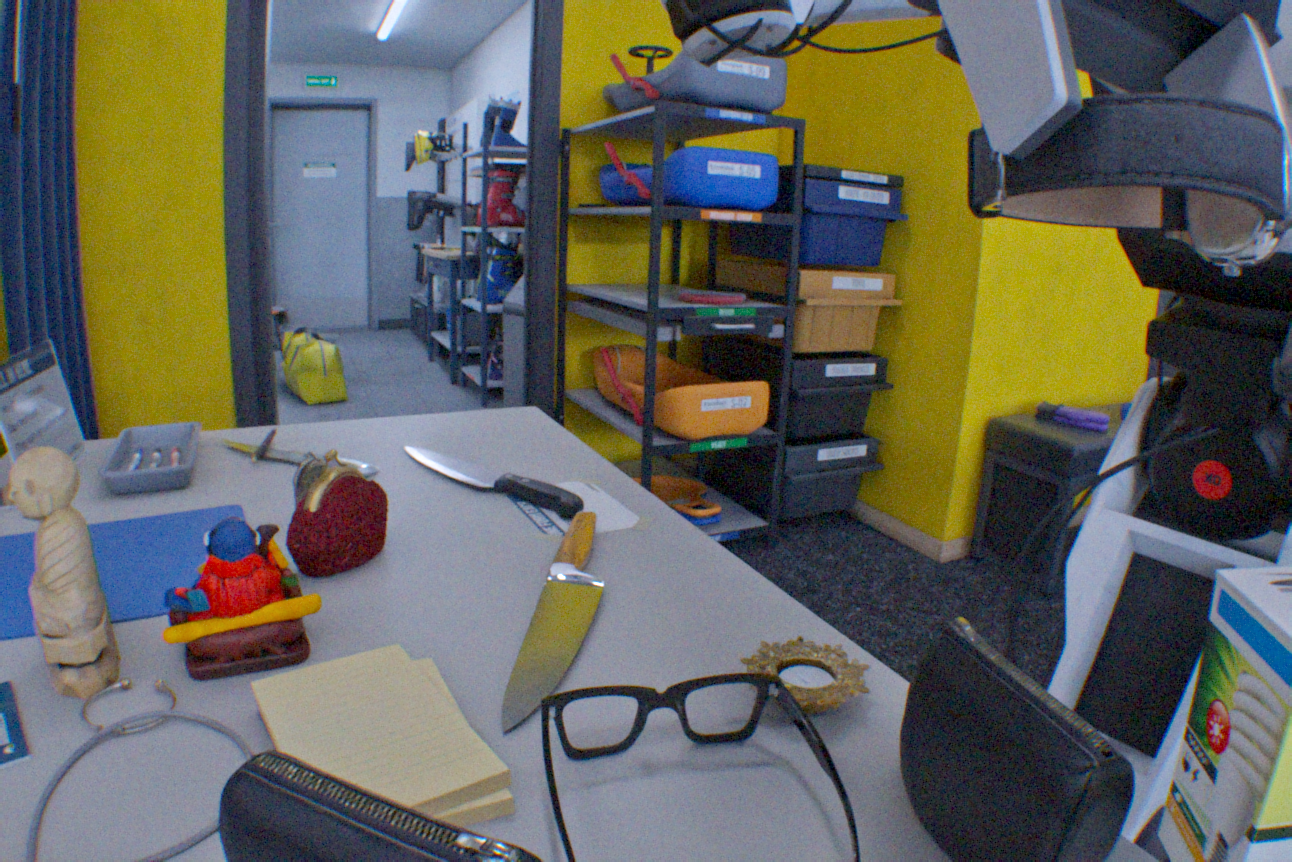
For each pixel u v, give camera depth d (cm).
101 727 38.8
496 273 429.2
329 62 620.5
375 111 651.4
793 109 295.1
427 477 87.9
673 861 34.3
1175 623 48.1
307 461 71.5
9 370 72.0
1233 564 43.3
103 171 207.5
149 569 59.5
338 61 618.7
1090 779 26.2
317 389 417.7
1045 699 30.5
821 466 253.6
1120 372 267.3
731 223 269.0
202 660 46.2
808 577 232.2
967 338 227.2
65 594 40.8
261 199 245.4
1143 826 43.5
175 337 230.4
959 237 225.8
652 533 74.7
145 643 49.0
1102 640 52.2
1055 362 246.9
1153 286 49.2
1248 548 134.1
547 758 36.1
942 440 240.4
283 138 645.1
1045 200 19.4
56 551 40.6
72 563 41.1
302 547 58.9
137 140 209.9
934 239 235.6
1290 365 22.5
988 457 236.4
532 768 40.8
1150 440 54.0
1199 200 16.8
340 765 36.7
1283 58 33.3
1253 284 41.8
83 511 71.0
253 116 236.9
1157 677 48.3
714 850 35.1
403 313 711.5
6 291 157.5
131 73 203.4
